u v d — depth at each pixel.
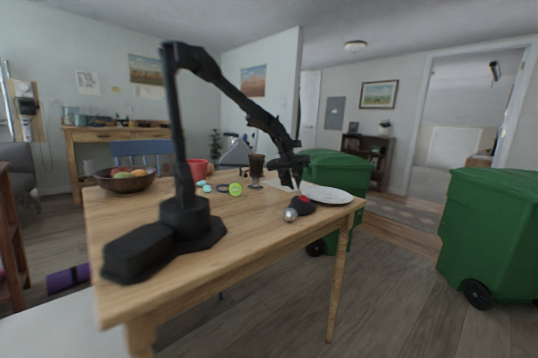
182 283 0.401
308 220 0.685
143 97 3.135
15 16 2.242
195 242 0.514
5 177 1.134
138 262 0.393
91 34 2.646
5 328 0.598
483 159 3.522
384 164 3.368
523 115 2.453
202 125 3.810
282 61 2.717
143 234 0.453
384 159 3.384
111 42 2.784
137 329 0.393
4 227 1.014
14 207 1.177
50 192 2.669
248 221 0.655
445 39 2.626
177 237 0.506
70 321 0.628
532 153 2.432
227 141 3.899
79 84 2.661
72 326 0.614
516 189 1.150
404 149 3.381
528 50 2.447
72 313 0.653
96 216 0.631
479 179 1.315
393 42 2.813
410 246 1.975
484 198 1.296
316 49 3.254
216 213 0.697
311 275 1.526
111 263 0.397
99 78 2.775
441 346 1.079
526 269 1.184
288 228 0.627
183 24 2.634
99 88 2.793
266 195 0.890
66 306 0.675
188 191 0.508
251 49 3.145
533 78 2.375
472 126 5.354
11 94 2.061
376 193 3.476
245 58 3.271
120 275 0.395
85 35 2.613
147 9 2.306
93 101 2.780
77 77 2.637
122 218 0.629
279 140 0.698
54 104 2.548
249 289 1.369
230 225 0.624
